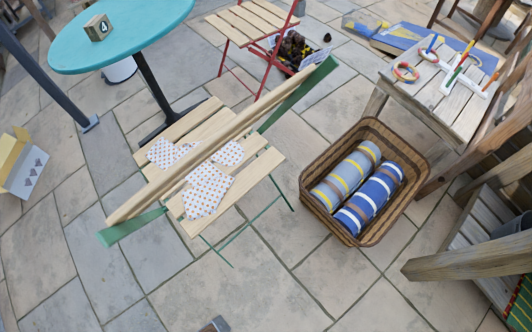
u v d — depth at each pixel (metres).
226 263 0.979
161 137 0.735
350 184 0.998
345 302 0.880
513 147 0.805
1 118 1.514
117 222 0.274
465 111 0.814
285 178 1.160
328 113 1.343
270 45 1.565
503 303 0.590
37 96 1.594
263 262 0.978
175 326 0.848
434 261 0.715
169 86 1.497
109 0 0.774
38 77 0.917
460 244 0.722
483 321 0.757
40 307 0.834
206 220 0.606
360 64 1.548
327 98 1.398
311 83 0.411
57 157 1.271
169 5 0.678
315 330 0.833
